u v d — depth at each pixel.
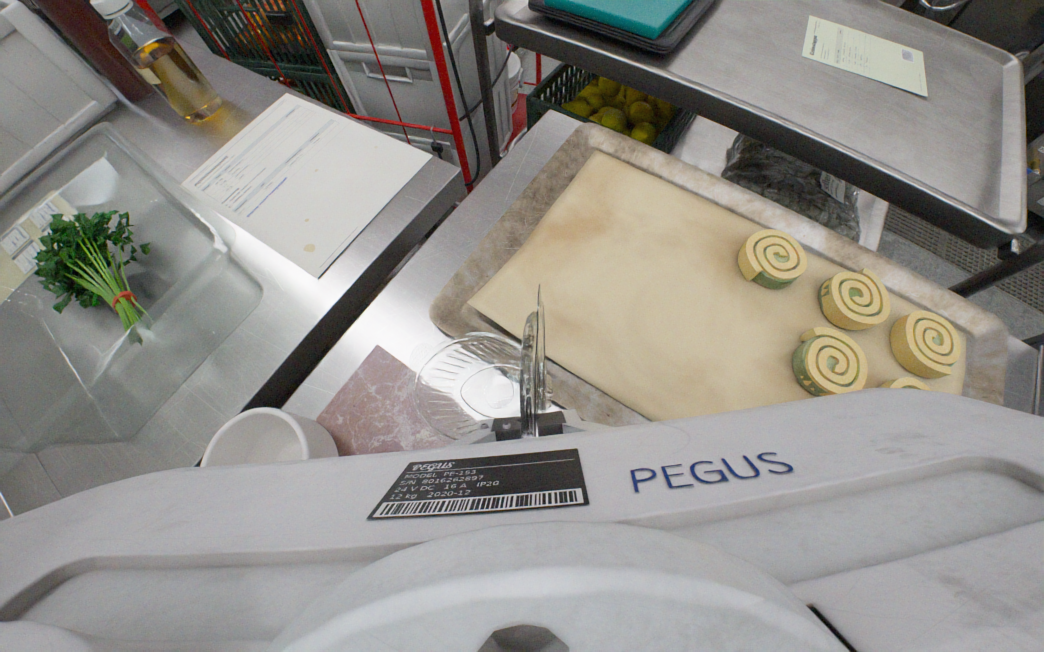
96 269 0.392
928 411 0.067
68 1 0.422
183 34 2.213
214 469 0.081
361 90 0.894
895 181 0.448
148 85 0.546
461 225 0.421
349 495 0.064
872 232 0.779
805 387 0.328
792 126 0.479
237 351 0.369
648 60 0.558
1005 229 0.407
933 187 0.434
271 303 0.390
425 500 0.060
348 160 0.469
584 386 0.344
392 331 0.373
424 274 0.398
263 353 0.368
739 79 0.537
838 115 0.504
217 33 0.853
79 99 0.504
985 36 1.009
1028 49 0.956
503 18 0.597
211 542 0.052
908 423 0.063
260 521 0.057
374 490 0.066
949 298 0.353
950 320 0.357
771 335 0.355
